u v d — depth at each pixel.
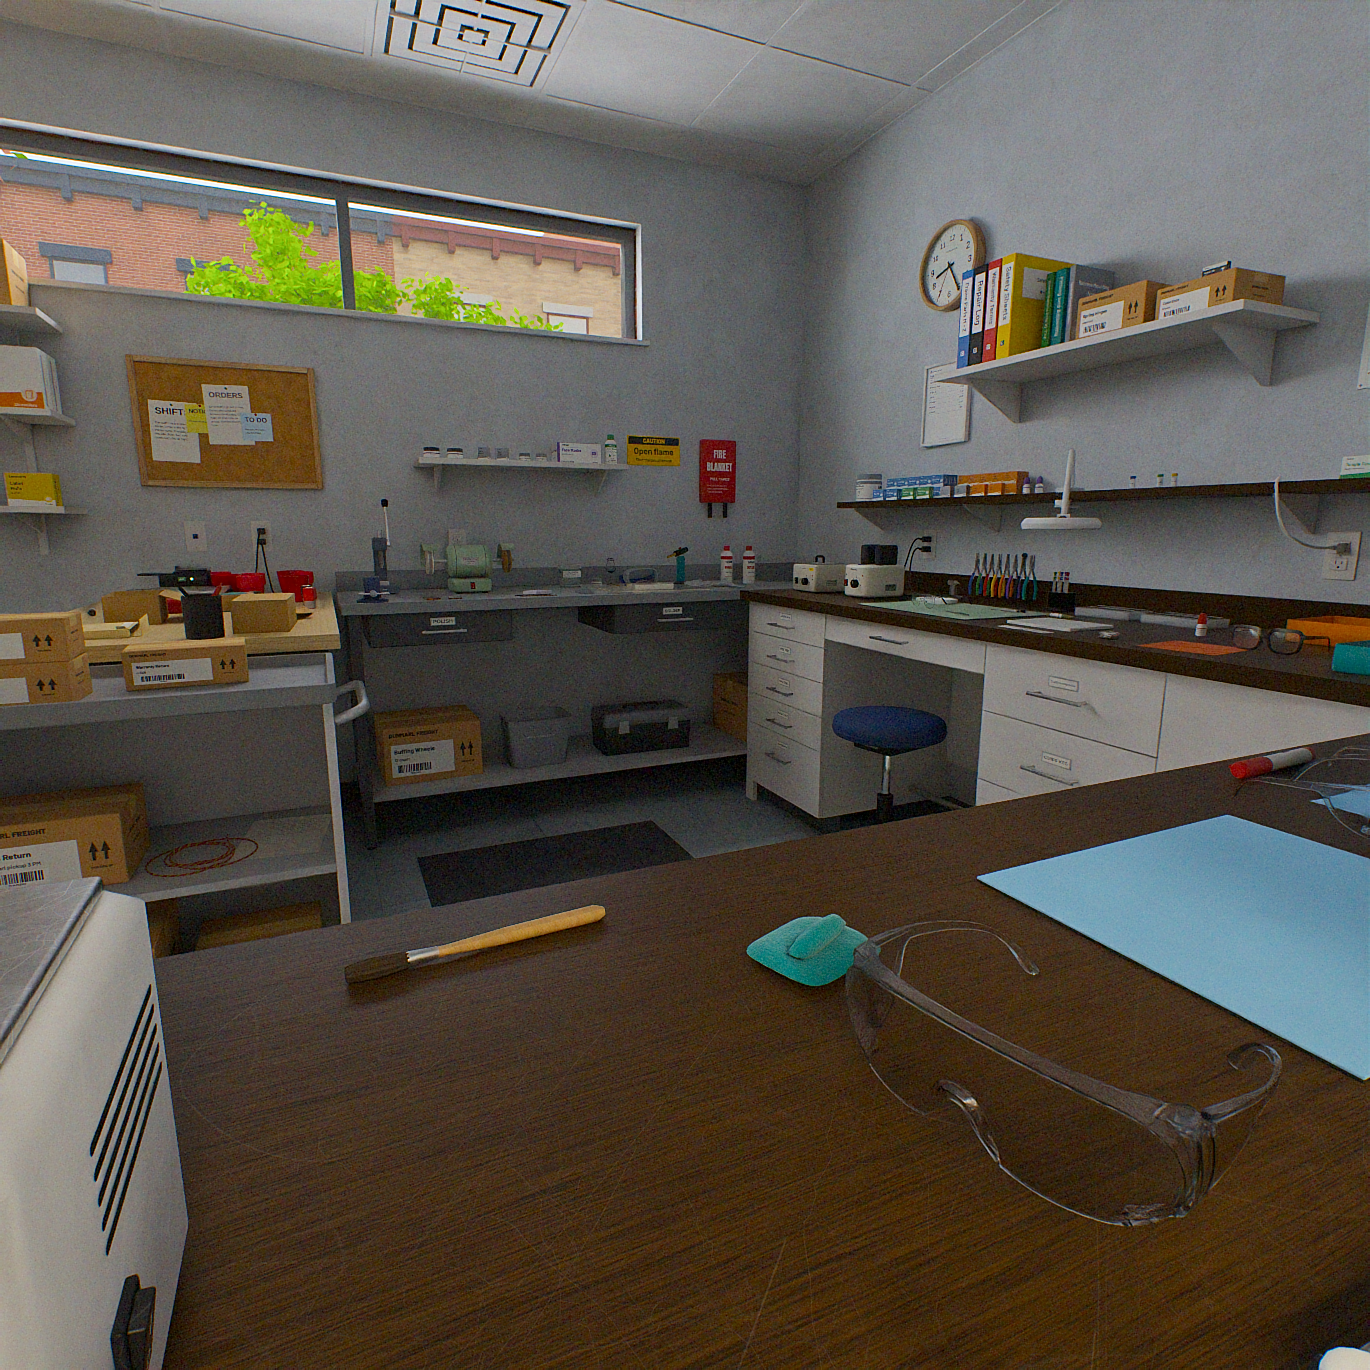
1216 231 2.093
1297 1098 0.362
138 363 2.797
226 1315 0.262
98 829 1.485
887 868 0.606
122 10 2.477
